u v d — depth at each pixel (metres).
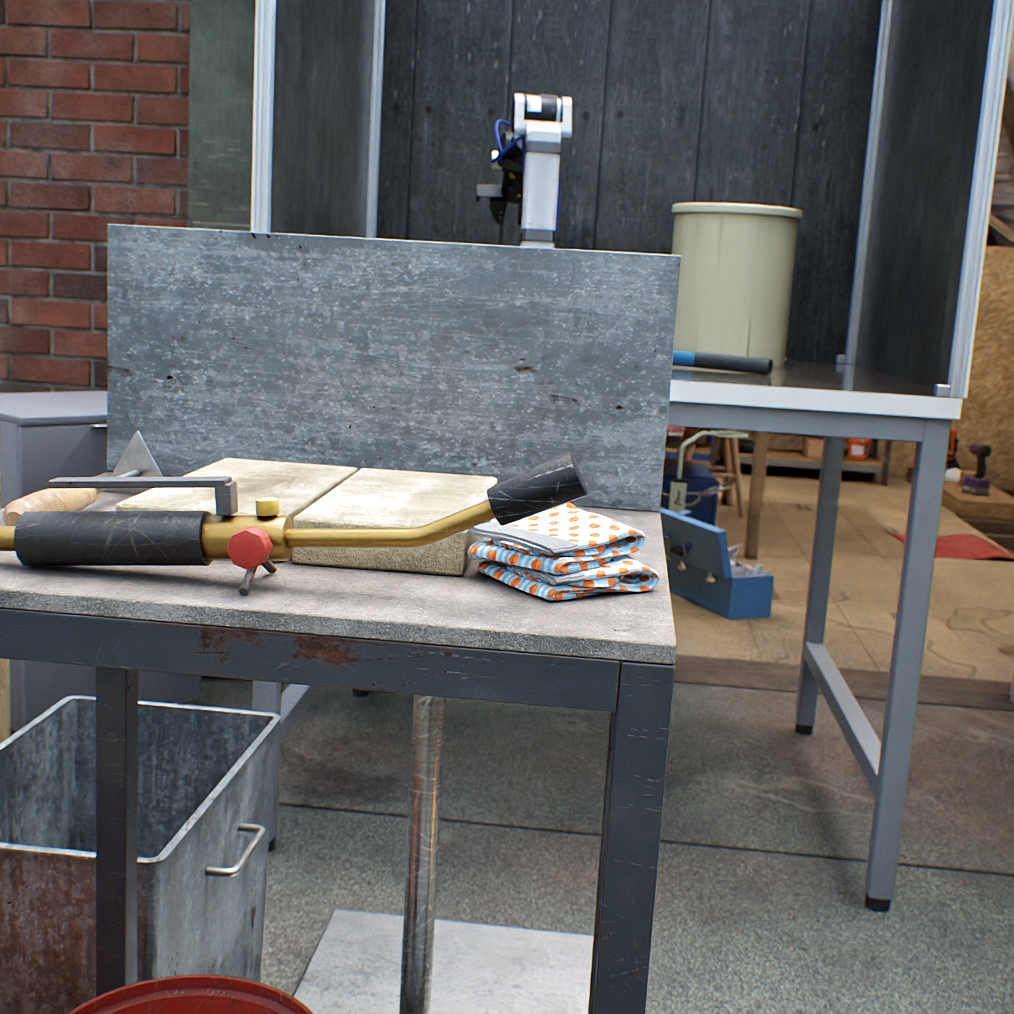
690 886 2.137
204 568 0.796
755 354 2.465
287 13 2.069
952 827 2.439
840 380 2.189
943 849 2.336
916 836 2.387
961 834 2.408
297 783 2.467
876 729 2.981
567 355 1.078
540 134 1.963
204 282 1.100
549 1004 1.615
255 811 1.622
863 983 1.862
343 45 2.483
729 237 2.421
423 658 0.702
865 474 7.383
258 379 1.110
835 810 2.488
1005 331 7.164
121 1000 1.048
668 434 7.135
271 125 1.956
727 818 2.420
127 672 1.145
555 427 1.090
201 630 0.713
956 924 2.058
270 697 2.118
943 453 1.947
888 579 4.609
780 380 2.096
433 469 1.107
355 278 1.085
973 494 6.328
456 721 2.869
